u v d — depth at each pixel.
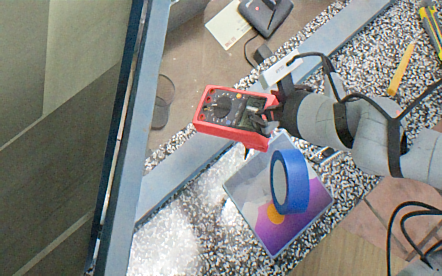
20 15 0.853
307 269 1.762
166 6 0.794
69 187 1.274
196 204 1.749
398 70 1.945
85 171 1.279
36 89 0.985
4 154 1.037
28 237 1.287
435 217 2.824
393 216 1.474
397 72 1.942
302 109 1.412
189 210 1.741
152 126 2.052
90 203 1.394
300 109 1.417
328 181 1.798
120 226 0.672
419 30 2.033
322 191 1.780
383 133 1.244
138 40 2.062
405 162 1.214
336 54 1.979
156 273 1.664
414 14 2.058
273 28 2.214
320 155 1.827
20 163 1.088
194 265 1.678
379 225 2.794
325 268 1.766
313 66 1.919
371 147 1.246
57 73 0.997
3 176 1.077
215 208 1.747
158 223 1.721
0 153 1.027
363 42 2.002
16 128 1.014
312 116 1.385
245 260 1.690
